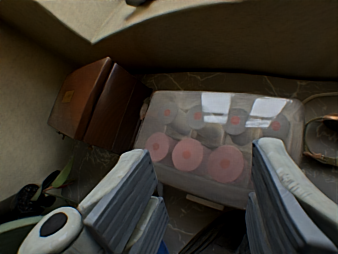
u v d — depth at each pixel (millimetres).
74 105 317
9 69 398
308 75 230
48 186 493
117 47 396
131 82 369
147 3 308
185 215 269
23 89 437
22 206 390
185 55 350
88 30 384
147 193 68
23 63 422
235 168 166
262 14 169
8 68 396
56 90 550
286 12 153
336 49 173
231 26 218
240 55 280
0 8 340
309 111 208
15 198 384
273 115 160
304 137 183
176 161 208
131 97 375
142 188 65
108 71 314
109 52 433
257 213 57
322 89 204
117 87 339
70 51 477
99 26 408
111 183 52
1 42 380
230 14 194
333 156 172
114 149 352
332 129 179
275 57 236
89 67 348
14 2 297
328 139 181
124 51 408
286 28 171
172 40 311
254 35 214
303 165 191
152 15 261
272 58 243
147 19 269
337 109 186
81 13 348
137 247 54
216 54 308
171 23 261
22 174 466
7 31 385
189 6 213
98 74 299
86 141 293
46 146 545
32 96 468
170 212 286
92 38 402
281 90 248
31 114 476
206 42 283
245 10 175
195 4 206
